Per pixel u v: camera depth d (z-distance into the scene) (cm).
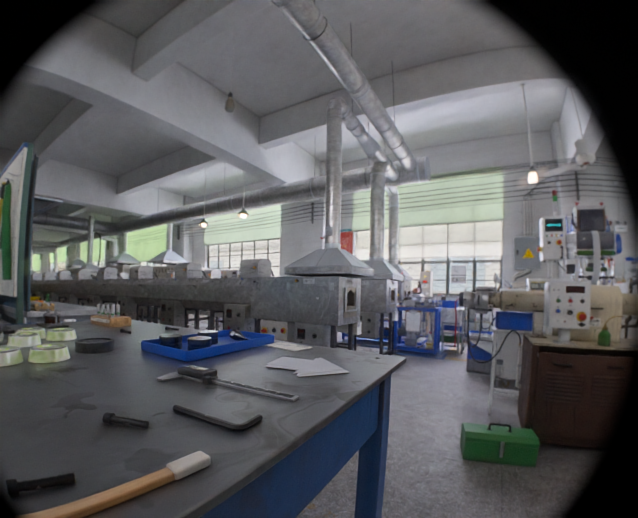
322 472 41.6
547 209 530.1
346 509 131.4
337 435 45.3
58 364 50.9
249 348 72.2
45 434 26.0
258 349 71.7
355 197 747.5
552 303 167.0
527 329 216.6
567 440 161.3
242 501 27.7
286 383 46.1
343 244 768.2
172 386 43.1
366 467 63.4
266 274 342.4
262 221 910.4
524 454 157.2
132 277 472.0
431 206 649.9
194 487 20.7
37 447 23.4
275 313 298.7
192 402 37.3
